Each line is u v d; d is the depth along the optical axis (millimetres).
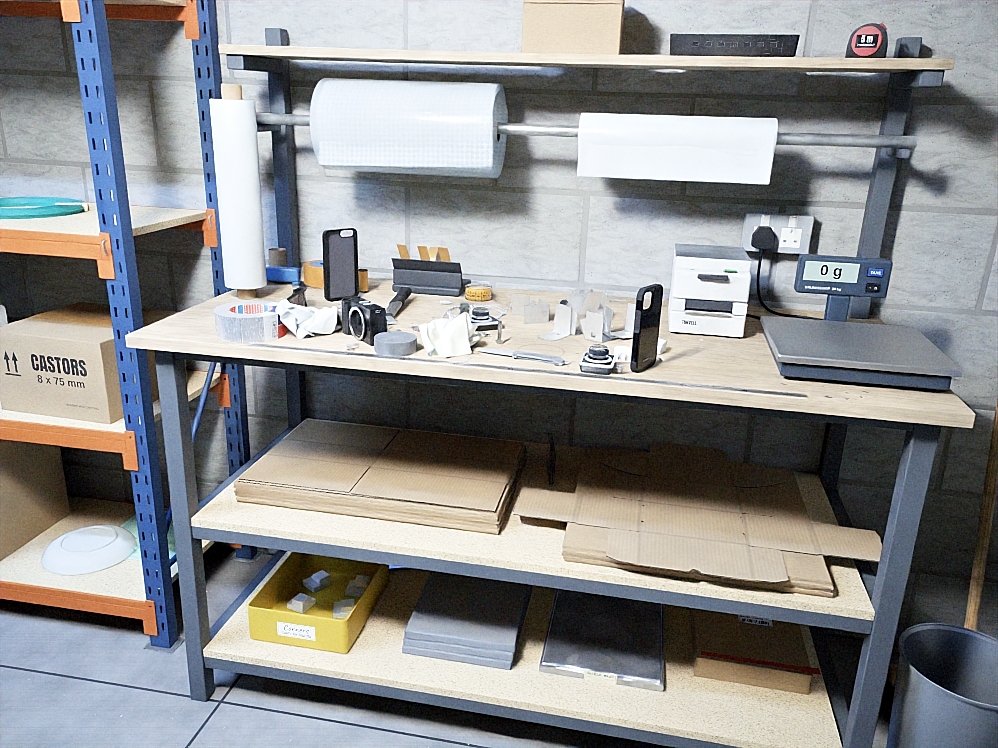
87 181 2192
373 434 2027
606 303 1923
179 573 1763
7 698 1867
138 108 2099
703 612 1922
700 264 1660
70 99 2128
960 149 1758
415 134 1728
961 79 1718
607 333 1638
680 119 1682
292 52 1723
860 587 1551
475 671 1779
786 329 1554
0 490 2132
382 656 1818
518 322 1735
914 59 1502
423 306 1842
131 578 2097
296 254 2104
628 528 1656
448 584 1986
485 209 2000
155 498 1908
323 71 1974
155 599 1993
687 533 1645
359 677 1761
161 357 1603
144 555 1958
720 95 1817
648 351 1444
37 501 2266
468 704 1725
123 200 1697
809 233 1830
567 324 1644
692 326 1669
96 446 1880
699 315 1659
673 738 1648
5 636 2072
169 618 2018
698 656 1770
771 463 2057
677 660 1837
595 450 2029
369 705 1869
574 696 1716
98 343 1838
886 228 1834
